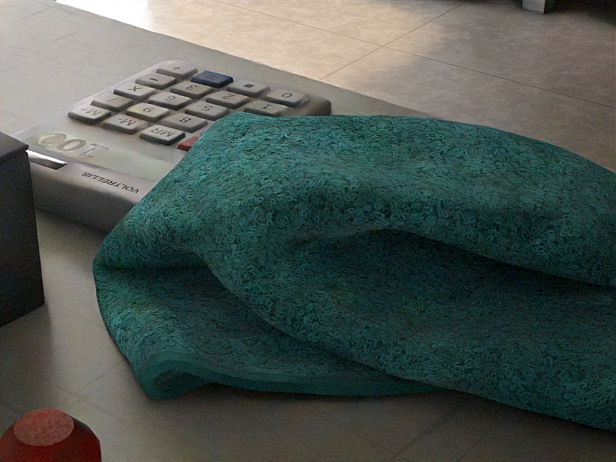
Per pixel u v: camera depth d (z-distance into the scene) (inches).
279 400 18.77
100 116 25.20
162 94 25.97
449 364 18.04
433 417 18.22
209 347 18.95
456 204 18.83
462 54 103.68
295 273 19.31
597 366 17.68
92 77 28.59
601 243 19.04
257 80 26.67
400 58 103.93
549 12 109.27
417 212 18.80
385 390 18.60
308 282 19.33
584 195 19.74
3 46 30.40
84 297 21.37
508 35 106.04
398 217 18.78
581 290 19.54
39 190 23.56
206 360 18.61
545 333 18.32
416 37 107.10
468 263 20.36
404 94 98.51
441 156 19.97
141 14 115.70
